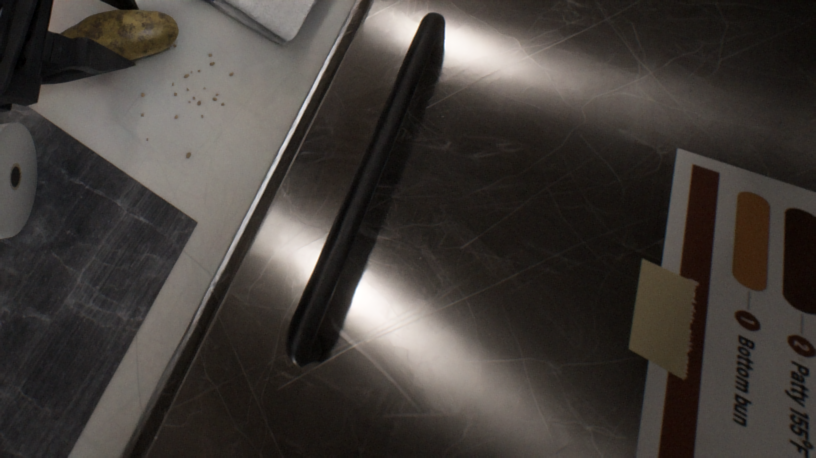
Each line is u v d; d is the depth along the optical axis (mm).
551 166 233
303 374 223
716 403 166
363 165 235
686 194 205
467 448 186
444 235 234
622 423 173
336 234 220
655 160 217
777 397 162
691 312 183
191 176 304
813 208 186
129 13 318
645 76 240
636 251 200
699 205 201
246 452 214
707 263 189
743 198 196
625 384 179
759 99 215
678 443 165
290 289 249
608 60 252
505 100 262
